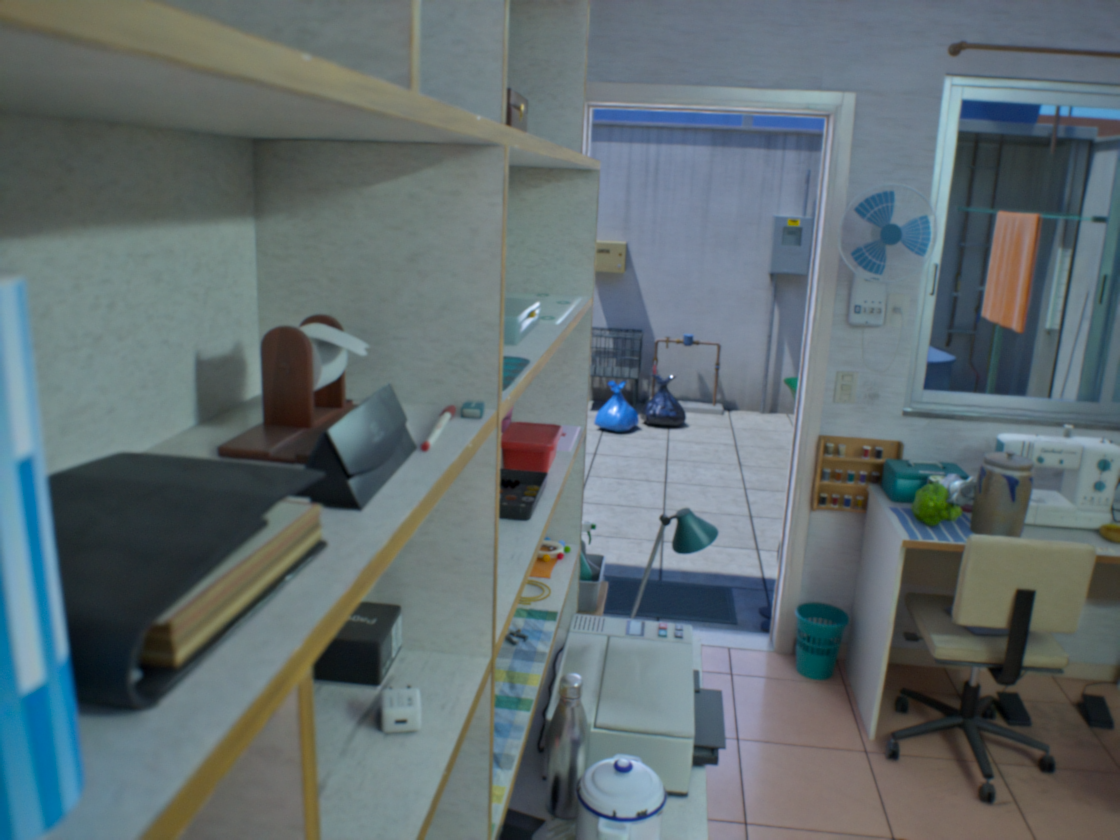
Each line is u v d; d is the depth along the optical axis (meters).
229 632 0.471
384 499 0.690
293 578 0.545
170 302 0.810
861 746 3.012
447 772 0.853
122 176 0.722
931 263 3.220
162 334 0.801
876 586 3.136
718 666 3.504
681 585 4.208
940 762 2.933
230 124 0.689
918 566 3.387
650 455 6.265
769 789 2.775
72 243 0.667
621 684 1.729
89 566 0.434
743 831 2.583
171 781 0.357
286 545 0.547
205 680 0.431
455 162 0.919
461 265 0.944
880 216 2.954
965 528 2.944
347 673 0.968
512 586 1.243
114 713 0.400
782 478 5.878
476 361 0.968
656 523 4.994
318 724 0.906
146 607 0.405
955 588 3.467
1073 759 2.960
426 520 1.021
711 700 1.857
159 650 0.432
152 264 0.776
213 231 0.876
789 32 3.059
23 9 0.234
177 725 0.394
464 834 1.122
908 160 3.110
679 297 7.487
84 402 0.696
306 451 0.767
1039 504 2.962
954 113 3.086
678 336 7.568
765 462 6.216
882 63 3.044
